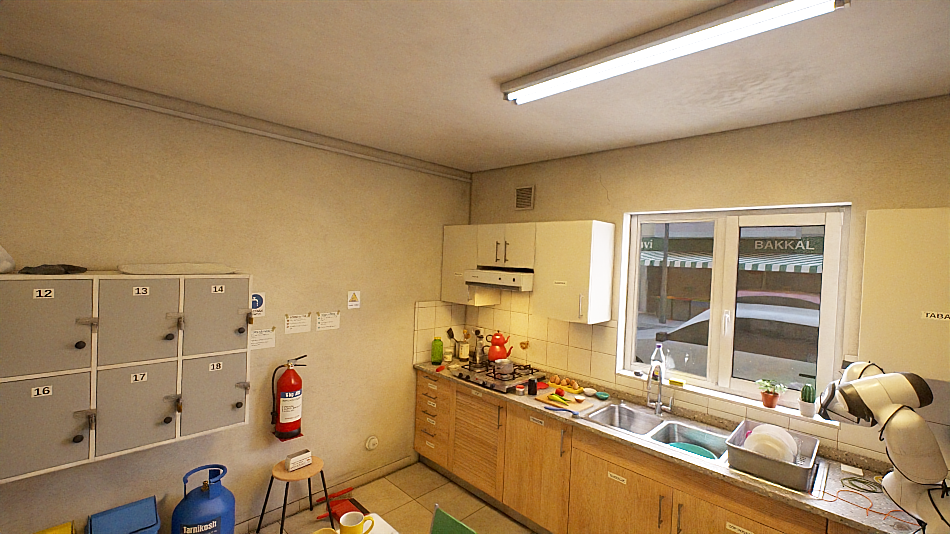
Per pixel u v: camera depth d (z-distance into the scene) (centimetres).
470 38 153.4
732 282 250.6
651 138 266.4
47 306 172.9
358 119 252.5
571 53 161.4
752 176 235.7
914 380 119.4
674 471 208.4
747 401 239.7
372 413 329.5
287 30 153.1
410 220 348.3
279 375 275.8
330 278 298.9
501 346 339.7
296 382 268.0
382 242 329.3
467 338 378.5
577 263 277.6
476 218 392.6
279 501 279.4
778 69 167.4
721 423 243.1
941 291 162.6
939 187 185.3
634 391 281.3
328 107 233.5
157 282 199.3
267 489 273.4
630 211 286.1
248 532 265.3
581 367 310.2
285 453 280.9
